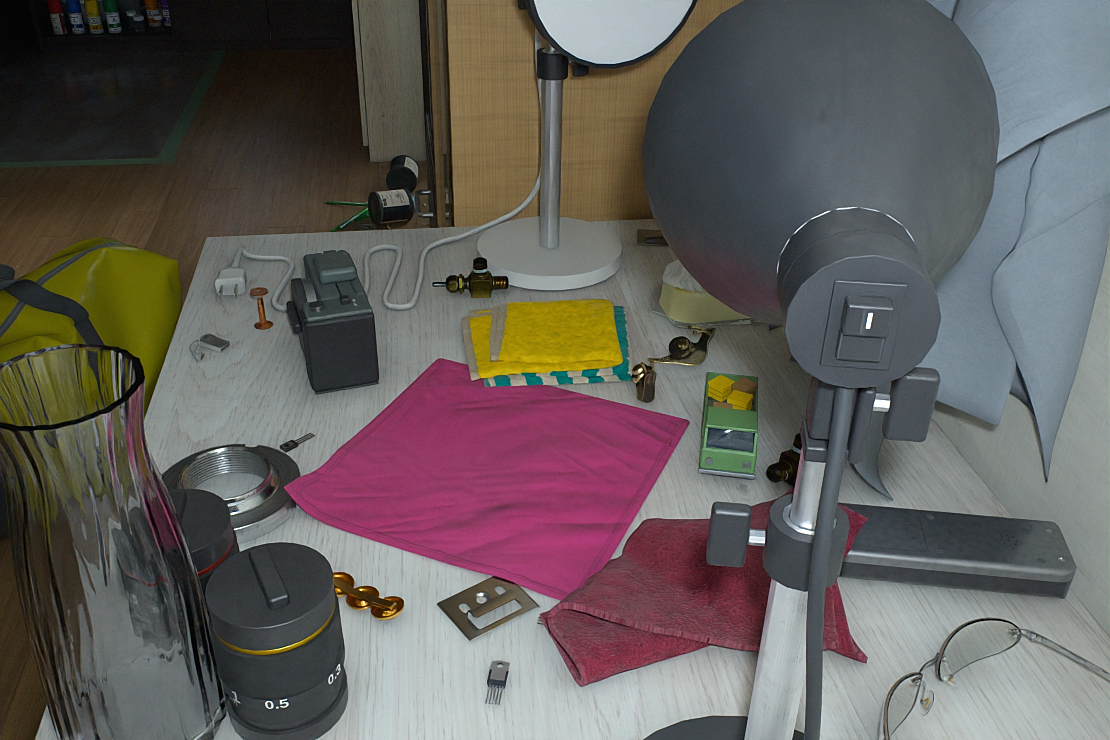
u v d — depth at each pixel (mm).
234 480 704
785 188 336
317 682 506
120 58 4258
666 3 795
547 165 952
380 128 3227
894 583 629
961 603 615
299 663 493
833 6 368
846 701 551
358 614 599
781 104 351
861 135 336
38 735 523
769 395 807
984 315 624
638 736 529
